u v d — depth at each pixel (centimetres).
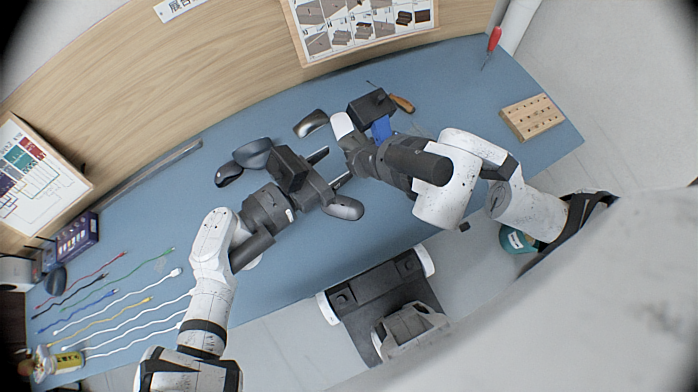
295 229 61.5
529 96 75.4
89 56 33.1
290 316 126.9
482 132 69.9
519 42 90.2
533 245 125.9
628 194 7.2
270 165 38.4
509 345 5.1
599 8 49.7
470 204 62.4
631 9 40.7
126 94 46.7
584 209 28.6
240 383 24.0
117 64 39.2
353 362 117.7
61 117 37.9
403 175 34.1
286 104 75.5
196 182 67.2
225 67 58.8
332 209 61.2
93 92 39.9
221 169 64.0
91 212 61.3
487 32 91.6
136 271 57.8
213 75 58.8
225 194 65.4
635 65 48.4
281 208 41.8
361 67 80.2
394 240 59.9
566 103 83.4
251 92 71.5
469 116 72.0
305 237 60.8
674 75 38.3
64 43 28.1
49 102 33.2
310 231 61.3
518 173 28.0
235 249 37.9
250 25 51.7
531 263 131.3
